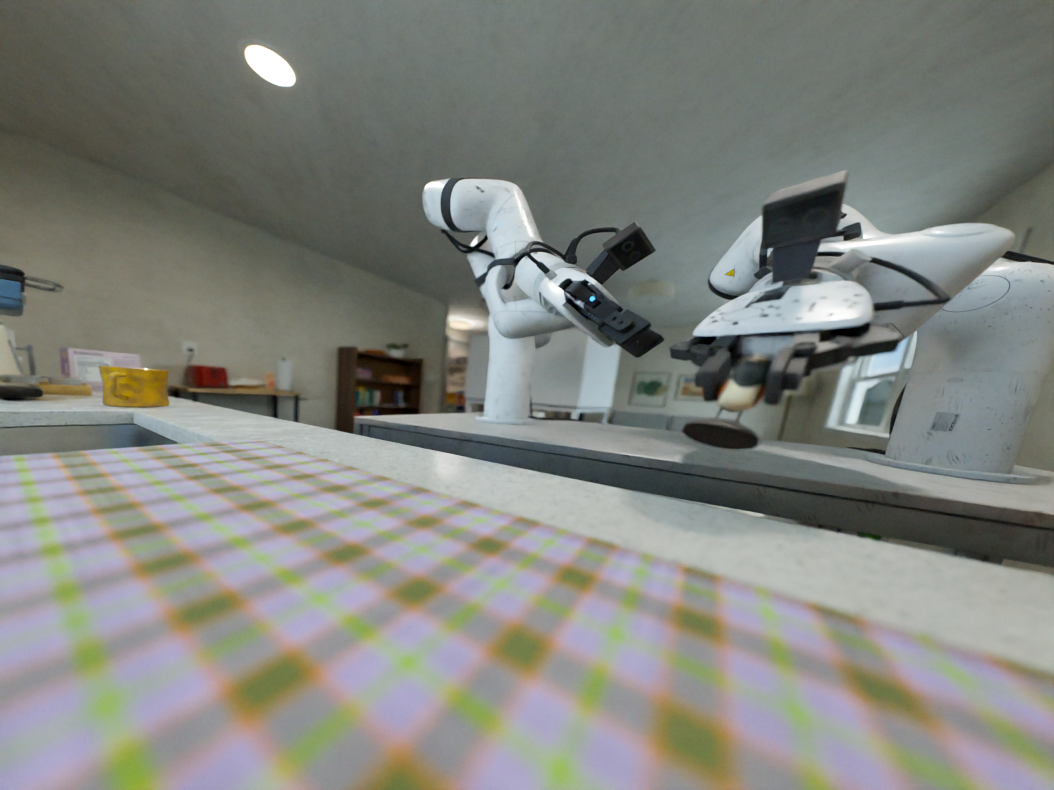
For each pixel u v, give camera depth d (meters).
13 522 0.132
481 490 0.226
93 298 1.791
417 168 1.582
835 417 3.025
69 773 0.052
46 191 1.615
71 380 0.729
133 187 1.838
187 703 0.064
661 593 0.113
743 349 0.241
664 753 0.061
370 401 3.077
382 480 0.225
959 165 1.339
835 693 0.077
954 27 0.875
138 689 0.066
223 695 0.066
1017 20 0.851
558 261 0.406
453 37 0.984
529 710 0.068
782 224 0.229
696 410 4.367
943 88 1.036
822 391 3.426
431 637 0.086
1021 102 1.064
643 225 1.952
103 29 1.030
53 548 0.115
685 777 0.057
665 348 4.509
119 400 0.565
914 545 1.611
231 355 2.341
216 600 0.094
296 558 0.119
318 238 2.431
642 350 0.294
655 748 0.062
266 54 1.071
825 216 0.215
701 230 1.964
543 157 1.453
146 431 0.506
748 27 0.907
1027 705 0.077
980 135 1.195
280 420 0.531
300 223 2.217
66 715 0.061
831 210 0.211
